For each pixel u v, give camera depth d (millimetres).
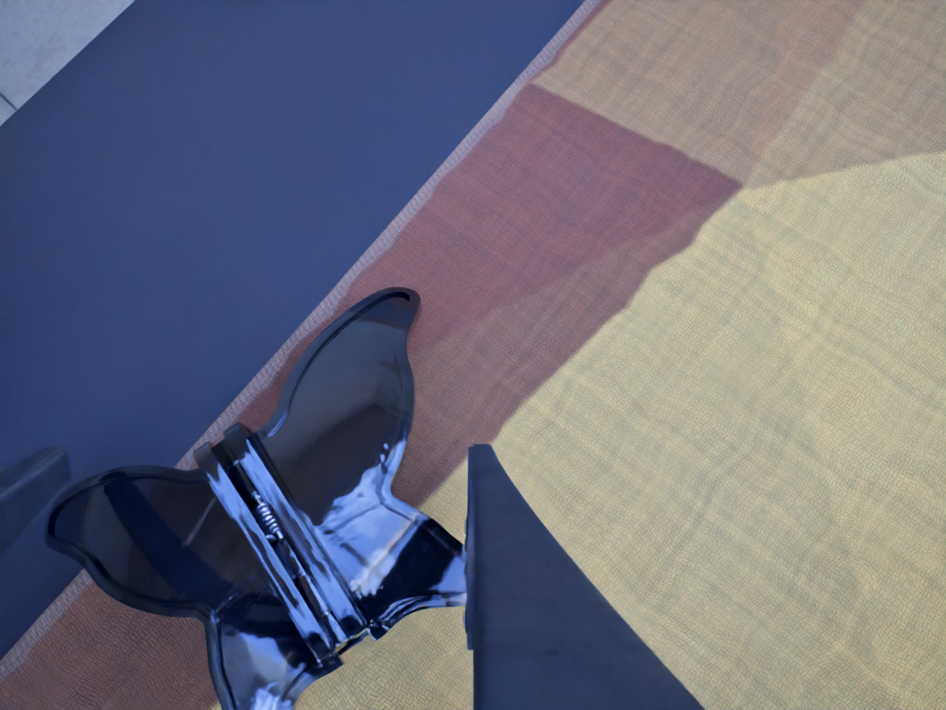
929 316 191
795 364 189
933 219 198
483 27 222
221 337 198
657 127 209
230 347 197
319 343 168
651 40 217
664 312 194
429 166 210
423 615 175
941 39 214
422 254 201
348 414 157
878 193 201
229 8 227
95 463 190
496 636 98
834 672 168
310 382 162
